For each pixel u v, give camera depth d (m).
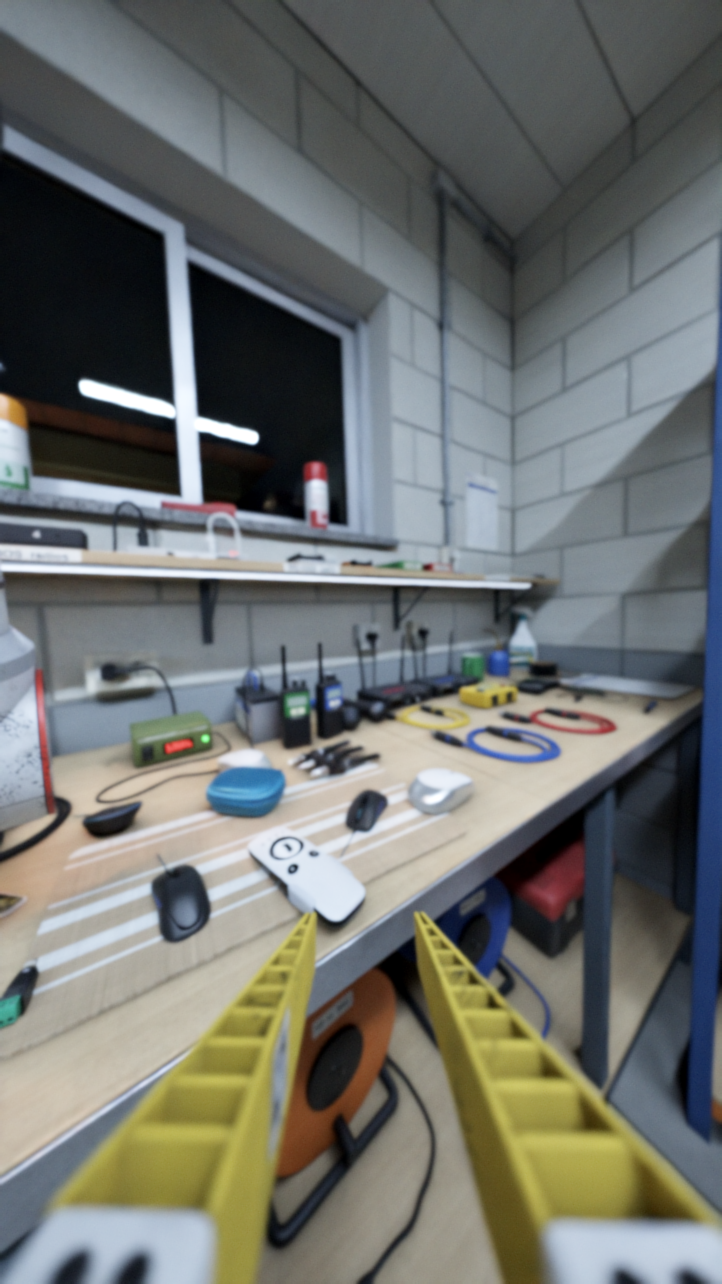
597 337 1.169
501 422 1.396
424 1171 0.576
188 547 0.760
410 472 1.125
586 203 1.171
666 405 1.035
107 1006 0.217
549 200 1.250
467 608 1.319
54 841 0.390
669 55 0.929
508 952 0.939
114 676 0.644
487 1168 0.056
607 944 0.652
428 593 1.194
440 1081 0.686
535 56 0.923
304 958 0.105
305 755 0.563
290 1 0.828
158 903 0.280
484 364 1.324
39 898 0.309
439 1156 0.592
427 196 1.120
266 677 0.879
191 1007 0.218
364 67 0.931
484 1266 0.491
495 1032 0.074
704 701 0.658
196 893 0.282
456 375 1.233
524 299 1.364
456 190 1.194
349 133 0.948
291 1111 0.538
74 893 0.309
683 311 0.990
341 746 0.617
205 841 0.375
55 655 0.640
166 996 0.225
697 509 0.993
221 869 0.332
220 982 0.232
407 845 0.358
